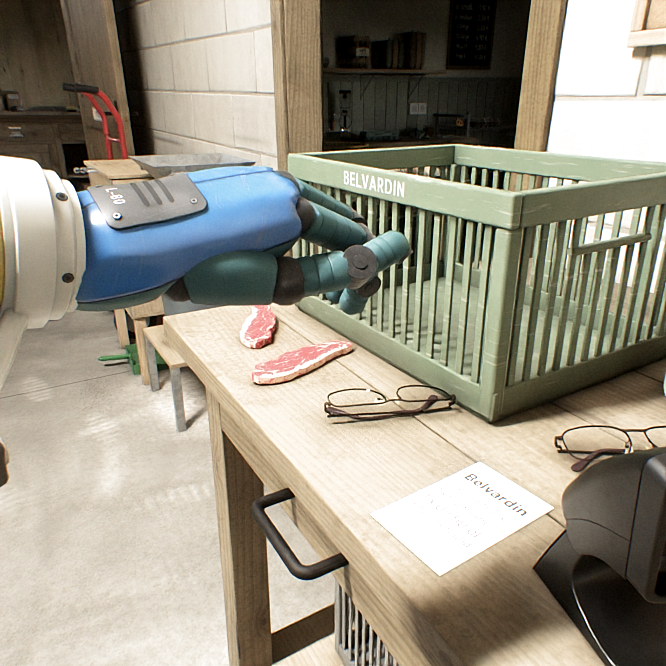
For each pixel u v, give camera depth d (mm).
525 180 1130
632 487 289
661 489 270
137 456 2039
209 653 1337
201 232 245
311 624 1134
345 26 4553
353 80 4715
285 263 264
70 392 2470
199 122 2707
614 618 358
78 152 5873
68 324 3179
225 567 978
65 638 1380
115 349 2875
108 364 2719
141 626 1404
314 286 268
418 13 4825
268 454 568
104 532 1695
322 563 528
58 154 5240
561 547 380
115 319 2907
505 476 502
